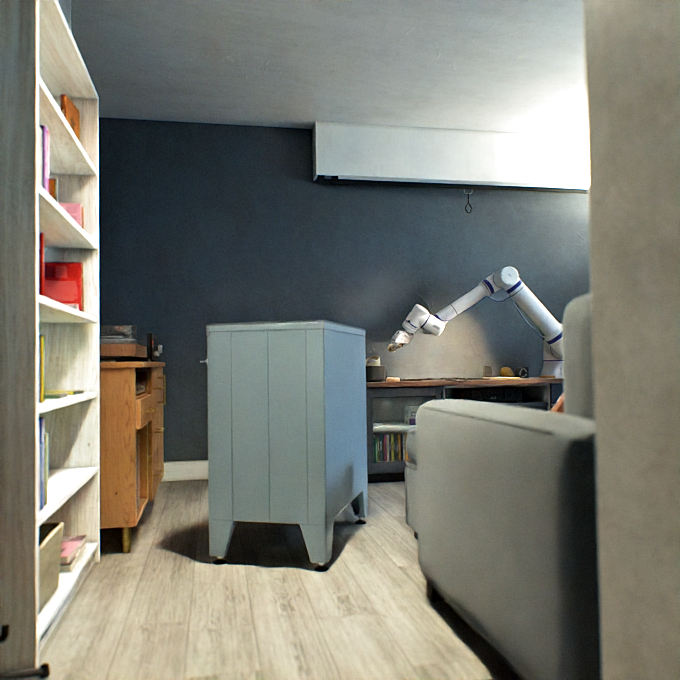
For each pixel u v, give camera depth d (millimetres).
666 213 847
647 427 888
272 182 4334
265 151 4332
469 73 3583
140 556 2509
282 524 2973
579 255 4750
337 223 4410
